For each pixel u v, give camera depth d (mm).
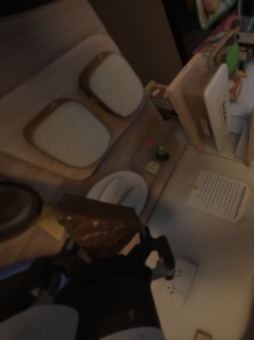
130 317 76
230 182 500
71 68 179
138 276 125
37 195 142
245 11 657
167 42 396
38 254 204
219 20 509
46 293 88
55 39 156
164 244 176
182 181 515
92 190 275
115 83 232
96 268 120
